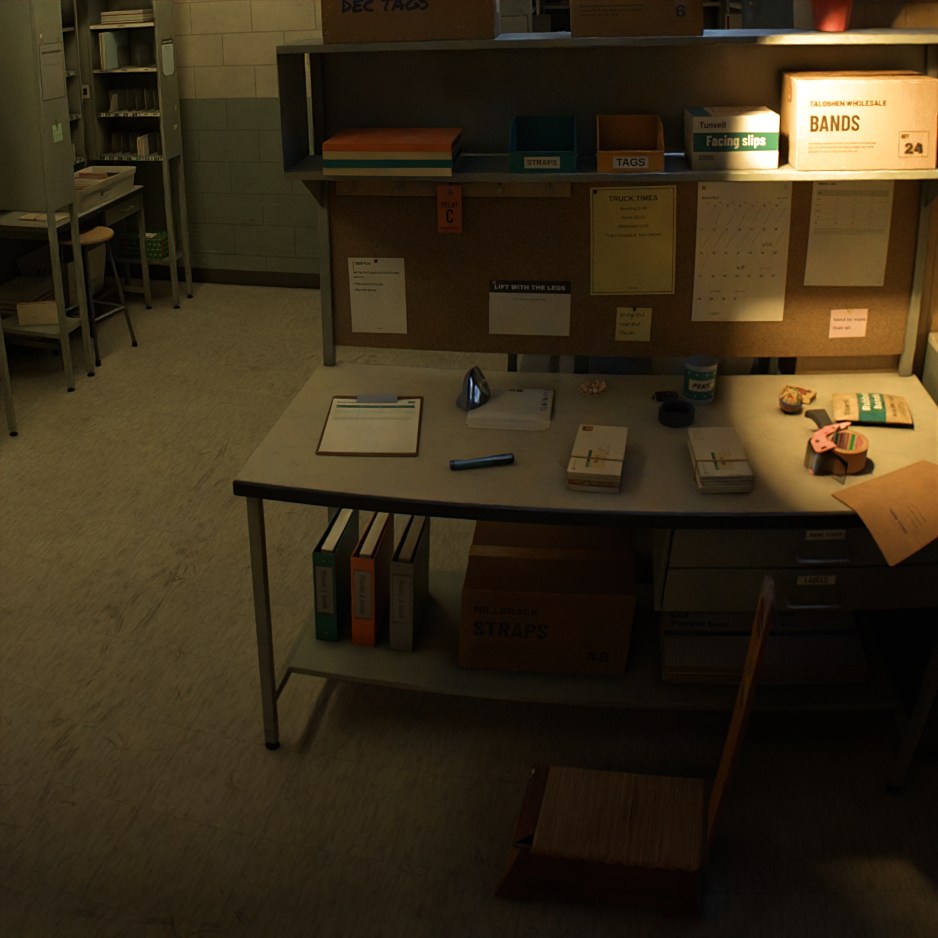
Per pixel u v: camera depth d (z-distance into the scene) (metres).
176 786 1.938
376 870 1.639
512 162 2.082
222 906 1.561
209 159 5.965
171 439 3.906
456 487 1.837
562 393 2.229
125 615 2.671
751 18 4.089
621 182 2.216
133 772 1.988
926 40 1.721
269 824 1.803
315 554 2.215
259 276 5.962
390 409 2.225
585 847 1.436
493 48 2.057
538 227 2.301
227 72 5.840
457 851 1.669
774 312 2.119
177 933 1.487
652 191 2.191
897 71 1.905
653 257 2.210
